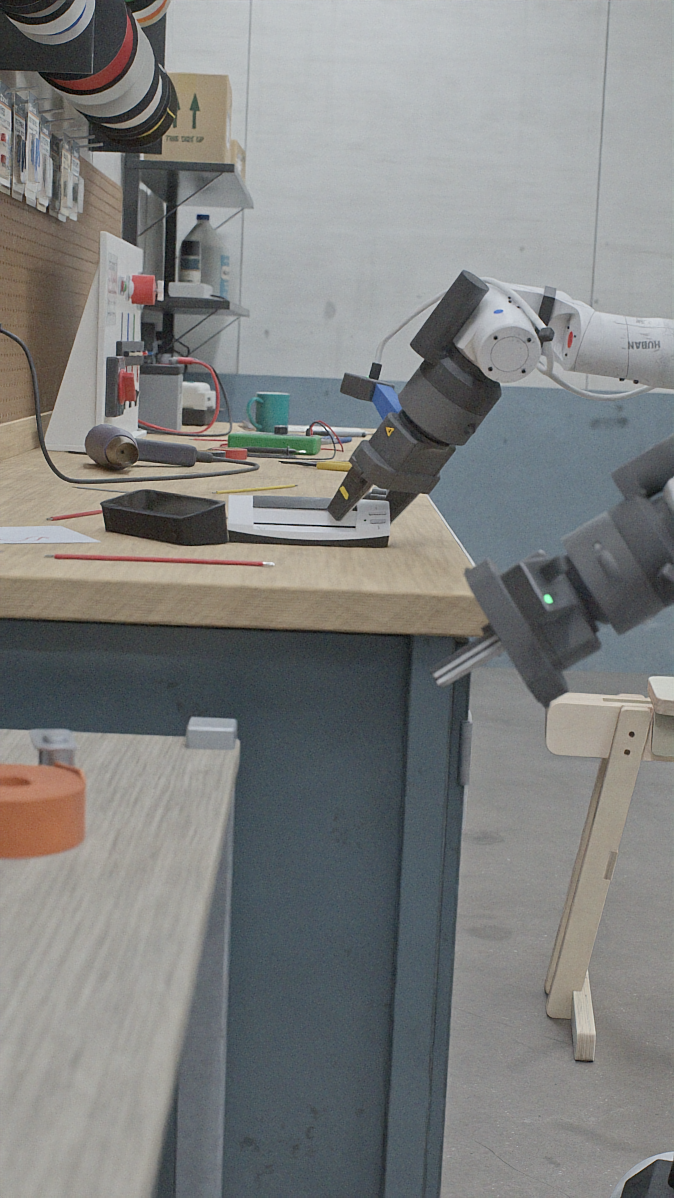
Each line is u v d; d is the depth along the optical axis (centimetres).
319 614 151.9
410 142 580.0
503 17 573.8
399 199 582.8
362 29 574.1
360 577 159.0
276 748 159.4
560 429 594.7
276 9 572.9
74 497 224.6
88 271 380.8
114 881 104.4
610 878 283.2
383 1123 165.2
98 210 392.5
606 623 130.3
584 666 607.6
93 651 157.9
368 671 158.4
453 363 174.0
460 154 580.7
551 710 282.2
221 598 151.6
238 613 151.8
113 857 109.2
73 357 309.4
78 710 158.7
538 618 121.4
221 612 151.8
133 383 316.1
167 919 98.0
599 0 573.2
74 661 158.0
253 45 574.7
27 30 252.4
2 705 158.6
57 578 151.3
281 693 158.6
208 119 451.5
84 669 158.2
